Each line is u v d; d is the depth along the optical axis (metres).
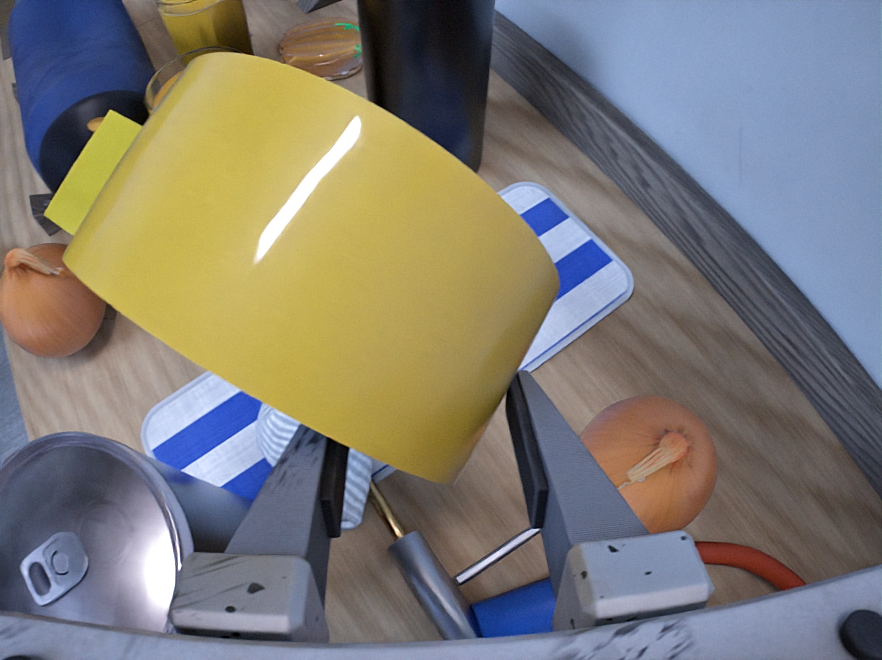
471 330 0.083
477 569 0.301
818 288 0.337
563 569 0.077
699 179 0.388
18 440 1.131
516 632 0.277
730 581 0.311
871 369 0.322
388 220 0.073
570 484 0.084
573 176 0.447
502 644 0.051
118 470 0.157
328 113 0.072
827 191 0.294
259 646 0.050
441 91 0.339
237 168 0.071
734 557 0.299
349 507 0.306
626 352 0.379
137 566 0.145
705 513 0.331
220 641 0.051
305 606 0.064
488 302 0.084
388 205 0.073
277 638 0.061
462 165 0.077
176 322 0.067
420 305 0.076
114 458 0.159
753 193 0.349
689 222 0.388
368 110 0.073
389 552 0.308
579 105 0.425
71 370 0.366
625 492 0.270
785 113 0.293
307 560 0.072
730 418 0.358
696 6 0.304
